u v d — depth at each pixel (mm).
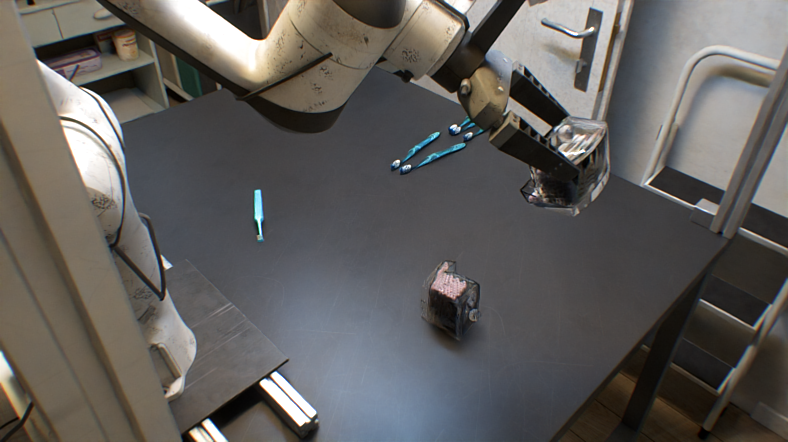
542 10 1552
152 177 1292
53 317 205
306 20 514
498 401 858
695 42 1472
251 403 855
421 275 1058
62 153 173
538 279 1051
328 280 1048
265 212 1198
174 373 824
